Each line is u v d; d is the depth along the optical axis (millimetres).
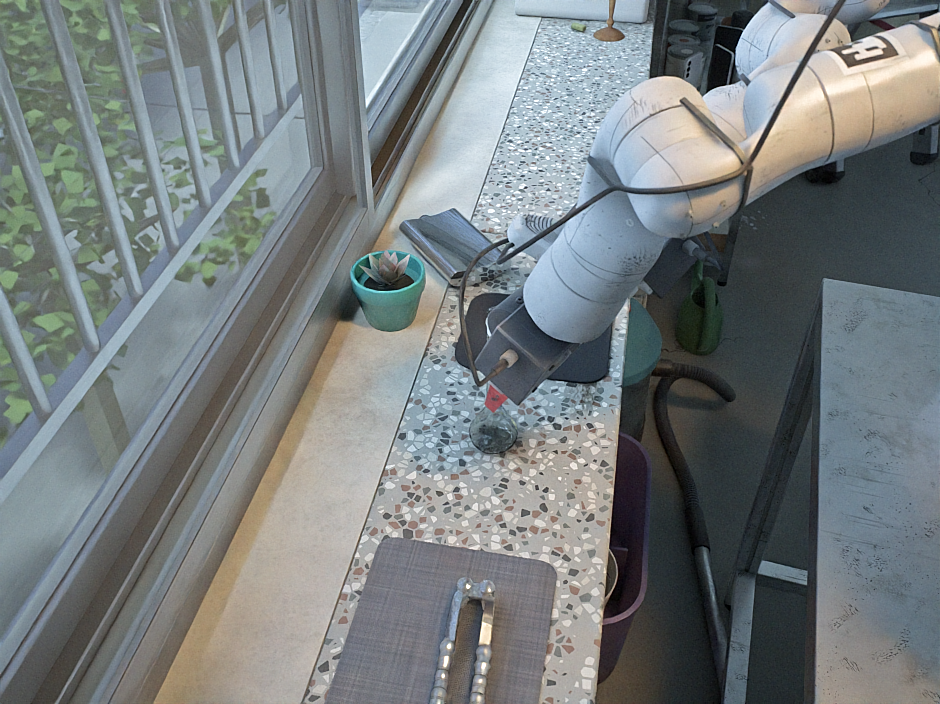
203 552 733
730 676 1577
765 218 2983
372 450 886
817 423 1131
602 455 879
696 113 559
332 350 1004
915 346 1225
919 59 557
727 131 788
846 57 564
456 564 779
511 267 1124
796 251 2833
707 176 544
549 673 702
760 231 2923
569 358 985
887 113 562
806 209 3024
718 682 1696
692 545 1930
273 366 857
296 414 926
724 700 1543
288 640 726
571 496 839
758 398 2320
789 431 1508
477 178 1296
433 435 901
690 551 1952
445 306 1064
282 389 872
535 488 847
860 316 1276
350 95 993
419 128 1334
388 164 1245
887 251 2829
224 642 725
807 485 2094
